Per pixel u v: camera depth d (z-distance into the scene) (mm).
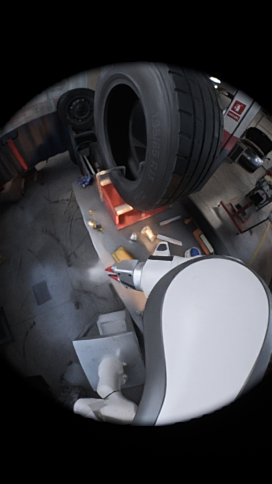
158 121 142
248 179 3182
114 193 678
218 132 158
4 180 1311
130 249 589
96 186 679
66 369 803
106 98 221
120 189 506
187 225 684
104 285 1301
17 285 1043
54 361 809
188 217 673
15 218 1336
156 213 681
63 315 1082
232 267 57
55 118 1079
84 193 662
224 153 1180
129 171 634
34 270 1178
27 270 1152
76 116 841
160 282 85
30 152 1322
